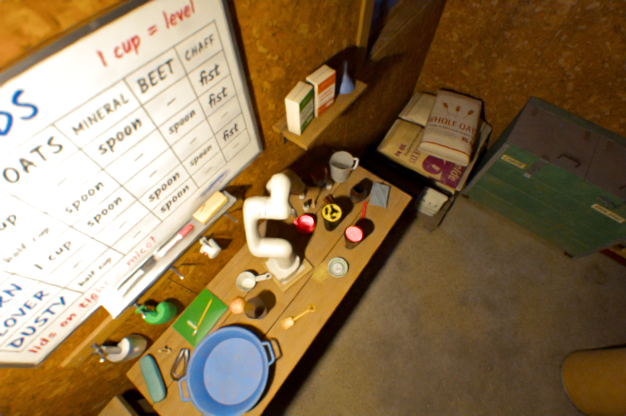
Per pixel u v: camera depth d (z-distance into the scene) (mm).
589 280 2145
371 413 1769
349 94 1144
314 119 1081
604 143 1842
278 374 1179
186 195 875
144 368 1143
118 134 595
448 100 2188
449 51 2199
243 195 1181
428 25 1938
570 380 1768
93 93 515
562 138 1861
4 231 517
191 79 666
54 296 682
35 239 572
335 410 1777
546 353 1917
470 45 2077
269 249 1121
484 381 1844
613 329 1981
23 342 678
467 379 1850
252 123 941
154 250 891
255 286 1347
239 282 1323
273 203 1003
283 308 1301
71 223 617
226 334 1196
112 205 678
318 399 1804
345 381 1850
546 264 2205
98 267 745
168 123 681
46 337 729
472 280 2151
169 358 1206
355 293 2112
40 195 535
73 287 714
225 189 1052
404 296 2100
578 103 1912
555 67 1852
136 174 686
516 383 1837
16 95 429
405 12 1608
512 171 1996
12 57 411
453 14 2002
